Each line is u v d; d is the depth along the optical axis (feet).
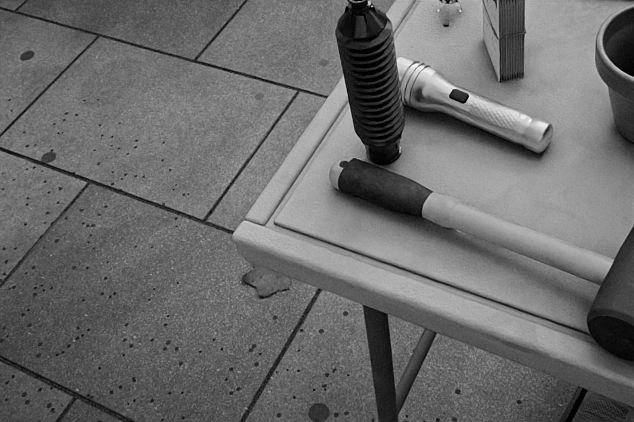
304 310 5.063
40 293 5.390
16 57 7.051
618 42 2.478
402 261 2.345
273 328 5.006
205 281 5.294
